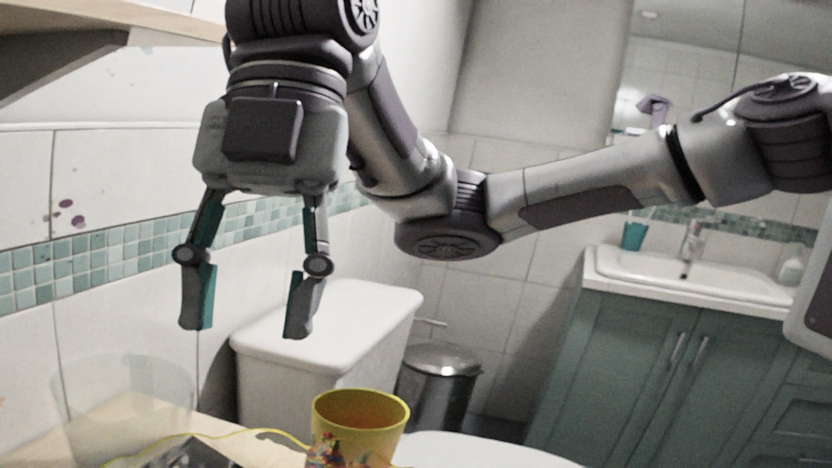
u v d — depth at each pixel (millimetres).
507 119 1778
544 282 1866
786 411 1313
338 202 1137
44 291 491
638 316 1372
